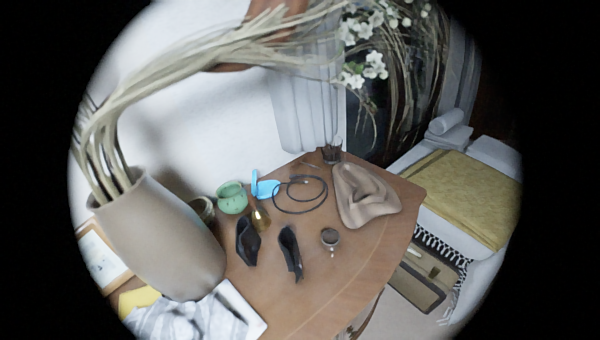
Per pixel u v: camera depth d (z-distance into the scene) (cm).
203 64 24.8
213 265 41.8
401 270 94.4
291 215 57.9
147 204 29.9
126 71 40.4
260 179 74.0
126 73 40.6
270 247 50.6
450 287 79.2
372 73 38.0
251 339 34.3
